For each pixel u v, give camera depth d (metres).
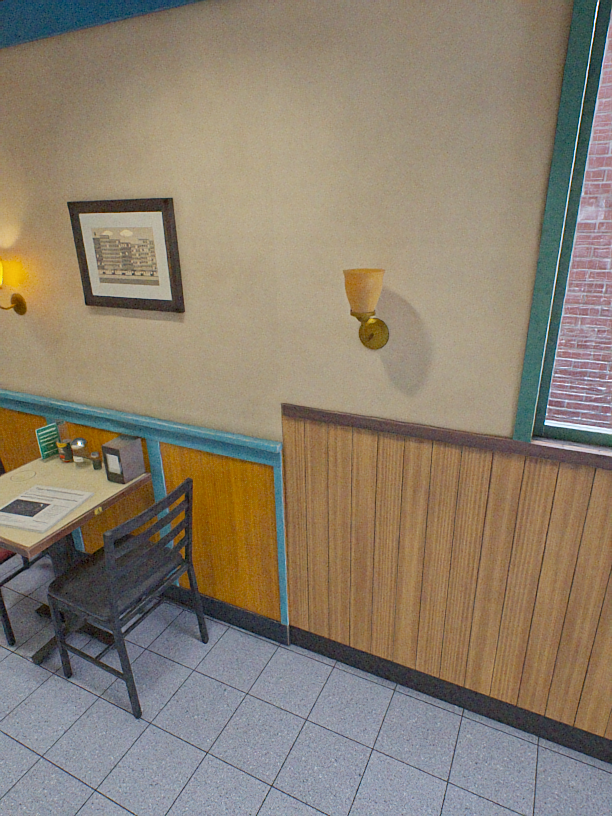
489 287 1.423
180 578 2.465
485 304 1.443
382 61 1.353
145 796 1.697
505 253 1.377
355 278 1.419
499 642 1.799
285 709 1.985
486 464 1.600
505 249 1.373
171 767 1.785
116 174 1.852
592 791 1.684
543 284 1.351
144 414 2.209
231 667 2.174
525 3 1.183
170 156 1.729
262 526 2.106
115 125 1.784
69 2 1.680
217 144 1.639
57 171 1.969
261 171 1.604
